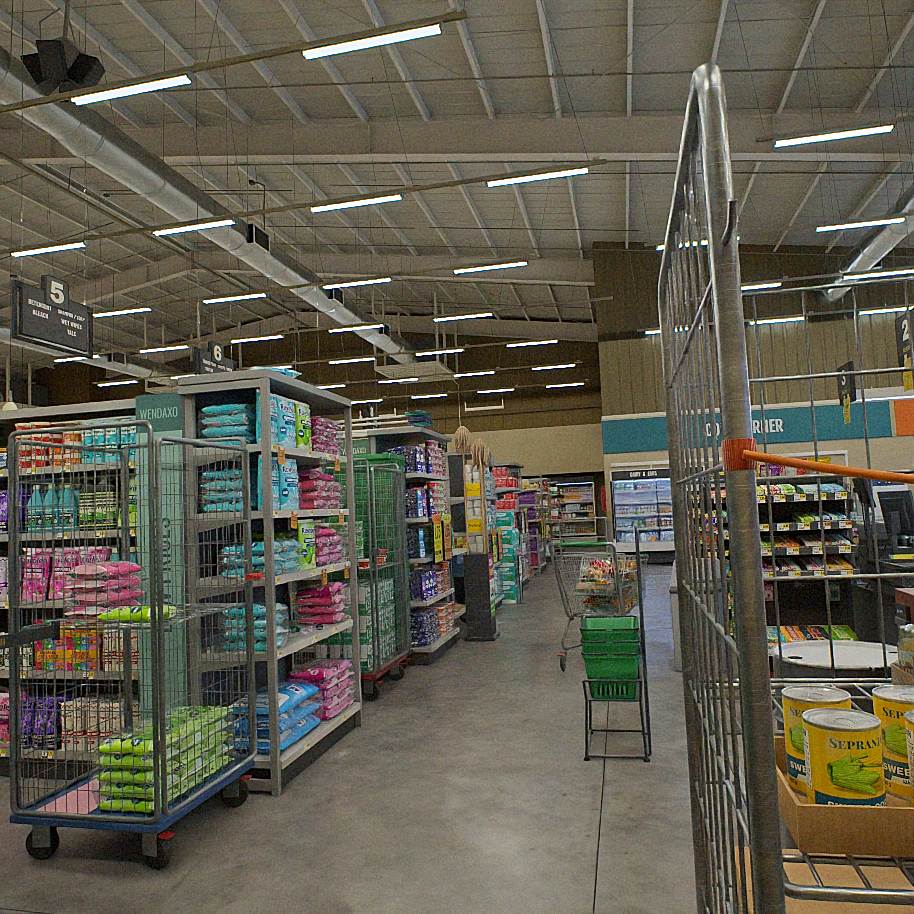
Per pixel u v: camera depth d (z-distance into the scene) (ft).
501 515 32.591
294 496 12.518
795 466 2.019
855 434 48.857
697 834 4.411
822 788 2.357
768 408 50.280
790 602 15.691
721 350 2.131
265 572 11.301
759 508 15.947
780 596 15.743
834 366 49.679
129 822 8.744
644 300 52.791
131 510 12.424
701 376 2.974
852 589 16.308
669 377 4.613
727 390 2.115
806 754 2.434
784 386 50.319
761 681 2.038
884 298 49.148
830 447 49.246
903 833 2.200
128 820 8.740
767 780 2.019
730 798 2.853
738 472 2.086
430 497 21.672
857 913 3.499
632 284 53.051
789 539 15.349
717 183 2.148
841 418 49.111
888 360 48.861
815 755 2.382
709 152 2.166
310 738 12.290
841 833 2.238
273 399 12.104
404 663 18.410
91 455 12.726
